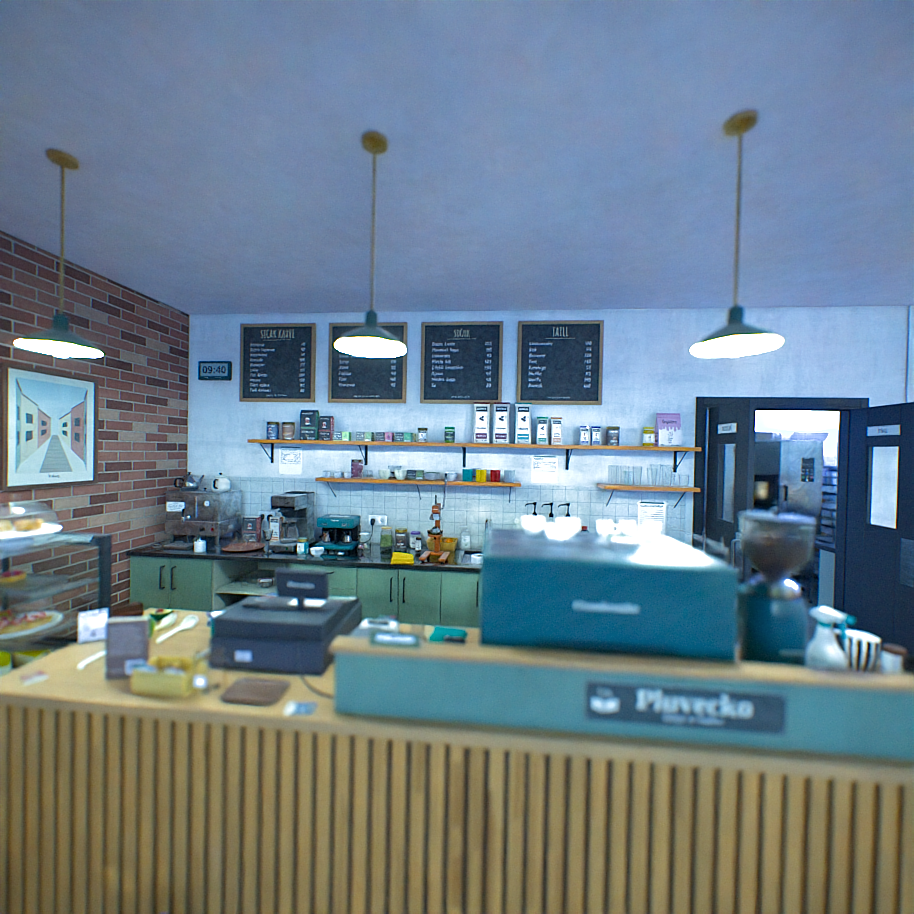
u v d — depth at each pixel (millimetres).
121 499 3026
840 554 3256
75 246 2433
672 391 3271
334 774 1223
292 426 3420
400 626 1813
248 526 3449
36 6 1098
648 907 1140
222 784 1240
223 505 3296
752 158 1604
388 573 2894
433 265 2587
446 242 2298
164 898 1260
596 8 1075
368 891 1216
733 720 1104
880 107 1360
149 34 1167
